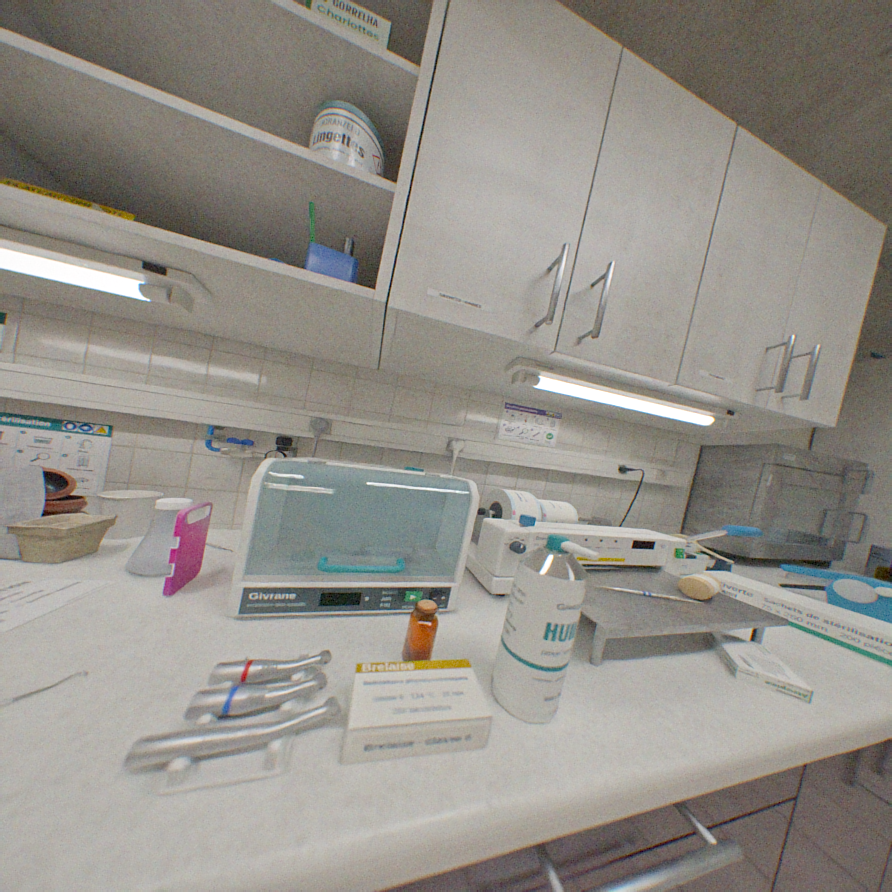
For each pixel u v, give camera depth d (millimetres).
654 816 259
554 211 455
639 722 258
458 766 201
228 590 396
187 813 159
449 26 389
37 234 343
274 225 497
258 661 245
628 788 205
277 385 662
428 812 172
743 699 304
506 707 251
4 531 415
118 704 215
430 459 778
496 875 215
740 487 924
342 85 423
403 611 381
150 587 379
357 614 376
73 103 343
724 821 292
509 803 183
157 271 371
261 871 142
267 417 619
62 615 305
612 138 472
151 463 611
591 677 310
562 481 901
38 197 297
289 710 208
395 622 368
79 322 560
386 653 308
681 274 536
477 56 403
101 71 316
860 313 698
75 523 460
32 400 516
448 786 188
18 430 549
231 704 206
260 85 435
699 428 917
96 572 401
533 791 191
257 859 145
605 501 954
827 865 359
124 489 603
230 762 183
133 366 589
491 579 473
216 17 370
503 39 410
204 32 385
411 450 711
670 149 505
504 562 468
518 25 414
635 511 994
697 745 241
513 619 260
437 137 398
